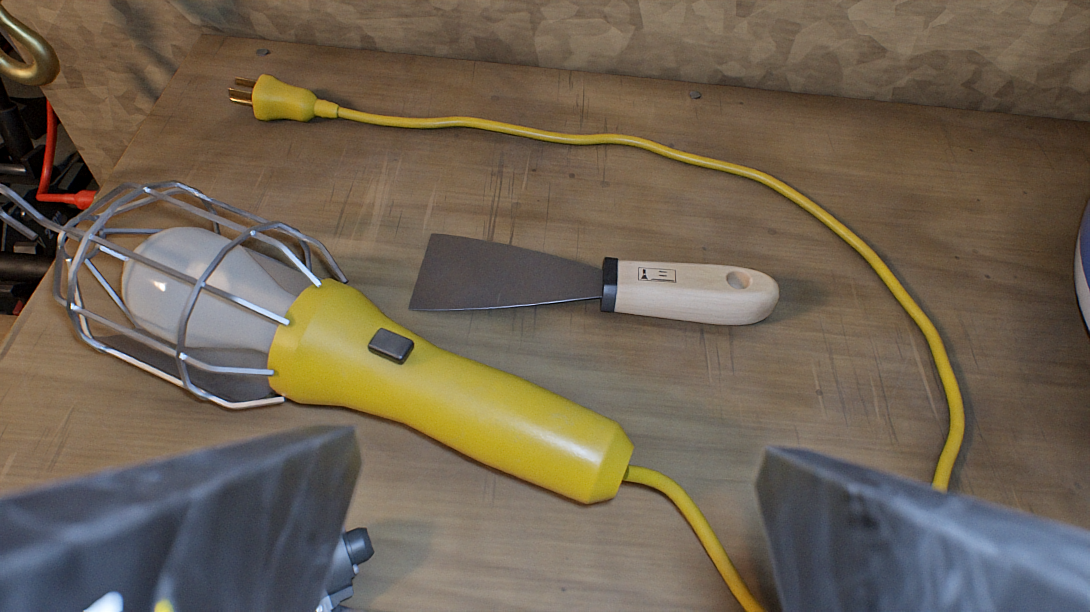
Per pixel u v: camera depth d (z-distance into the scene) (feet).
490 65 1.795
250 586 0.248
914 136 1.747
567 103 1.723
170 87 1.646
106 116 2.051
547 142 1.628
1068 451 1.228
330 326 1.002
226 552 0.227
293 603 0.292
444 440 1.004
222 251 0.988
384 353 0.984
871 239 1.513
